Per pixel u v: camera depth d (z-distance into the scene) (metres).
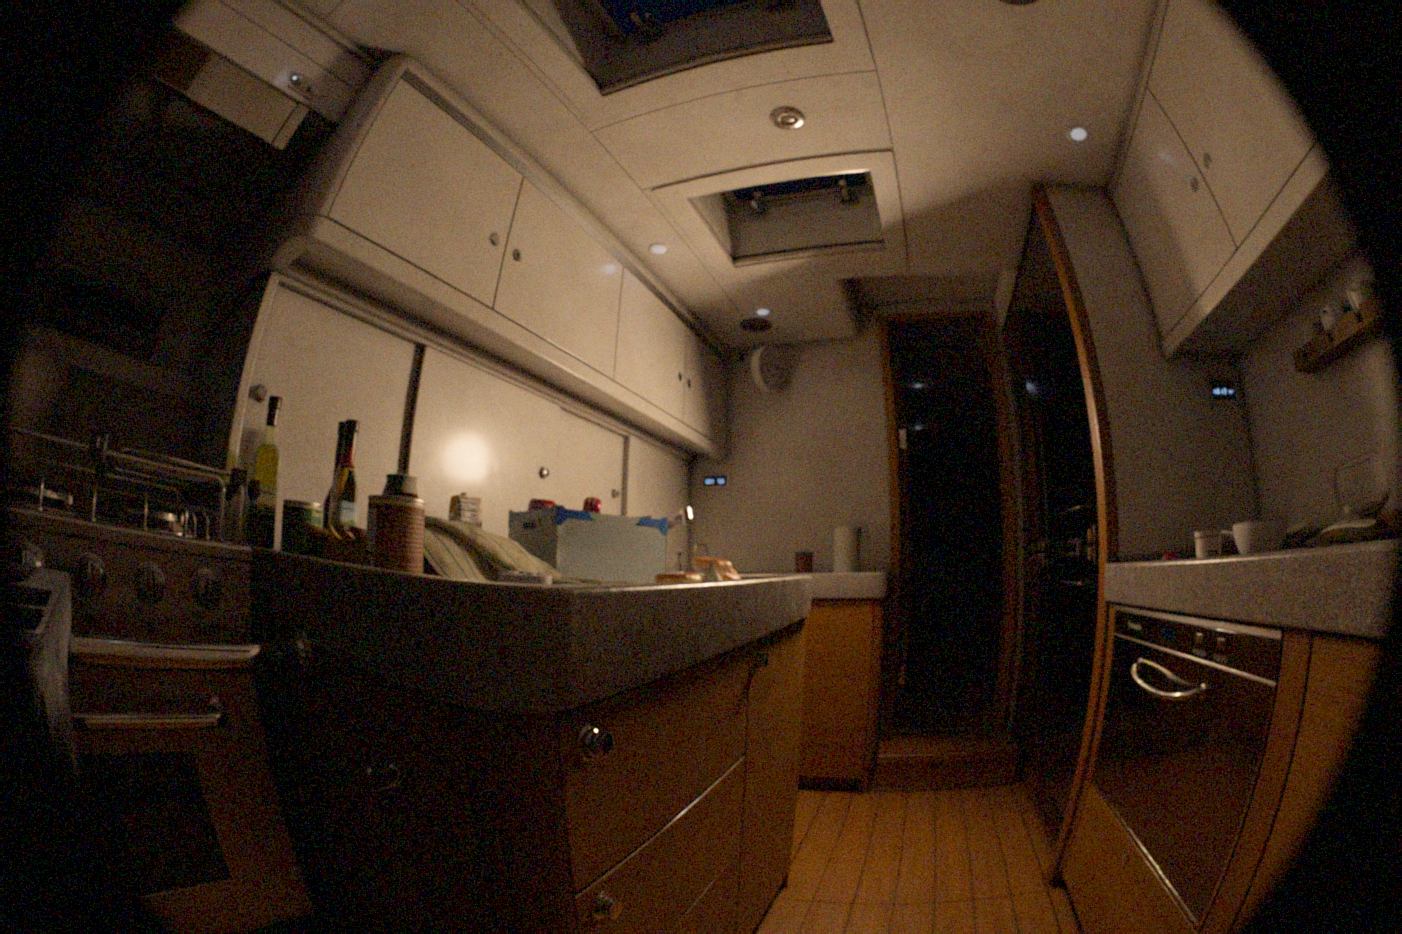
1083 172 1.046
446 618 0.366
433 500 1.224
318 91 0.624
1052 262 1.238
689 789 0.626
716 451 2.561
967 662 3.677
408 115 0.820
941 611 4.506
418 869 0.375
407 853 0.382
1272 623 0.303
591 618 0.434
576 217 1.503
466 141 1.014
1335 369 0.404
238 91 0.443
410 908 0.377
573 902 0.369
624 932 0.431
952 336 3.037
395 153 0.816
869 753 1.920
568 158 1.293
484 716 0.364
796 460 2.565
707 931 0.649
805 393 2.596
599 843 0.424
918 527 5.389
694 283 2.082
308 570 0.464
